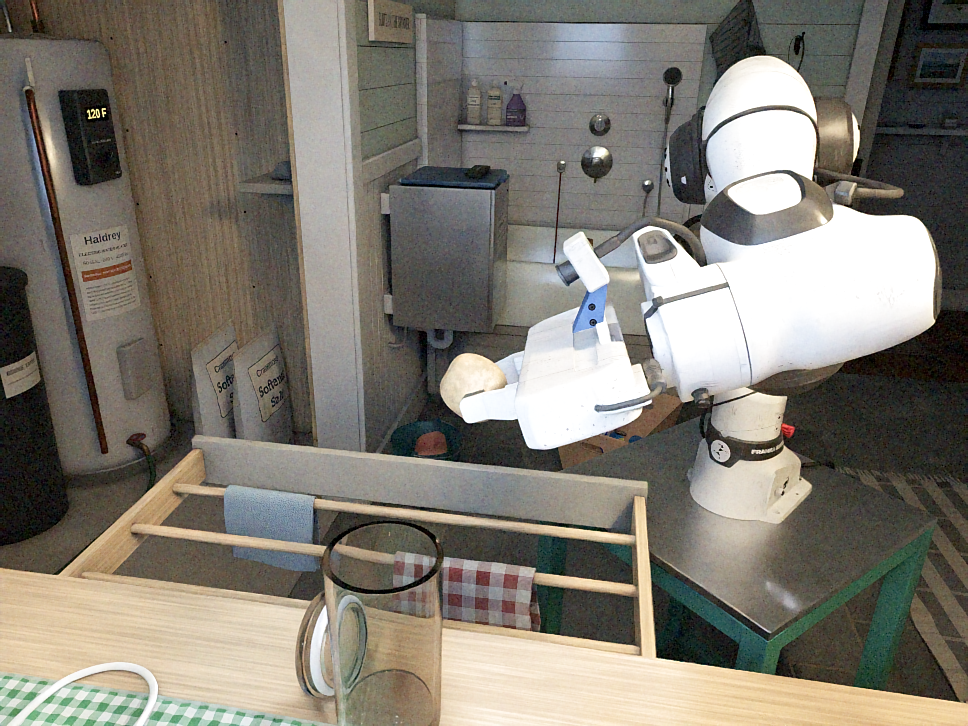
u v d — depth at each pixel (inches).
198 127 105.19
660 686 28.48
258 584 87.42
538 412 17.23
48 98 88.51
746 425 46.09
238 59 100.53
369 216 93.93
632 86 132.24
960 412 133.81
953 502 105.85
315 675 25.91
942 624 82.98
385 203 98.08
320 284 89.84
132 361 104.43
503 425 125.83
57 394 101.30
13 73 85.95
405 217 97.74
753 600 40.89
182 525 97.97
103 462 106.81
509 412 19.54
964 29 164.43
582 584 38.00
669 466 54.06
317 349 93.40
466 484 46.54
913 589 50.75
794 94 27.48
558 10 130.39
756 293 18.47
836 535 46.62
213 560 91.39
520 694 27.99
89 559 38.53
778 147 27.15
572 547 95.04
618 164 137.79
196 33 100.16
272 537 45.48
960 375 149.37
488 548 94.52
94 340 100.49
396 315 103.46
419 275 100.56
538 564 55.09
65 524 97.81
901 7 123.54
